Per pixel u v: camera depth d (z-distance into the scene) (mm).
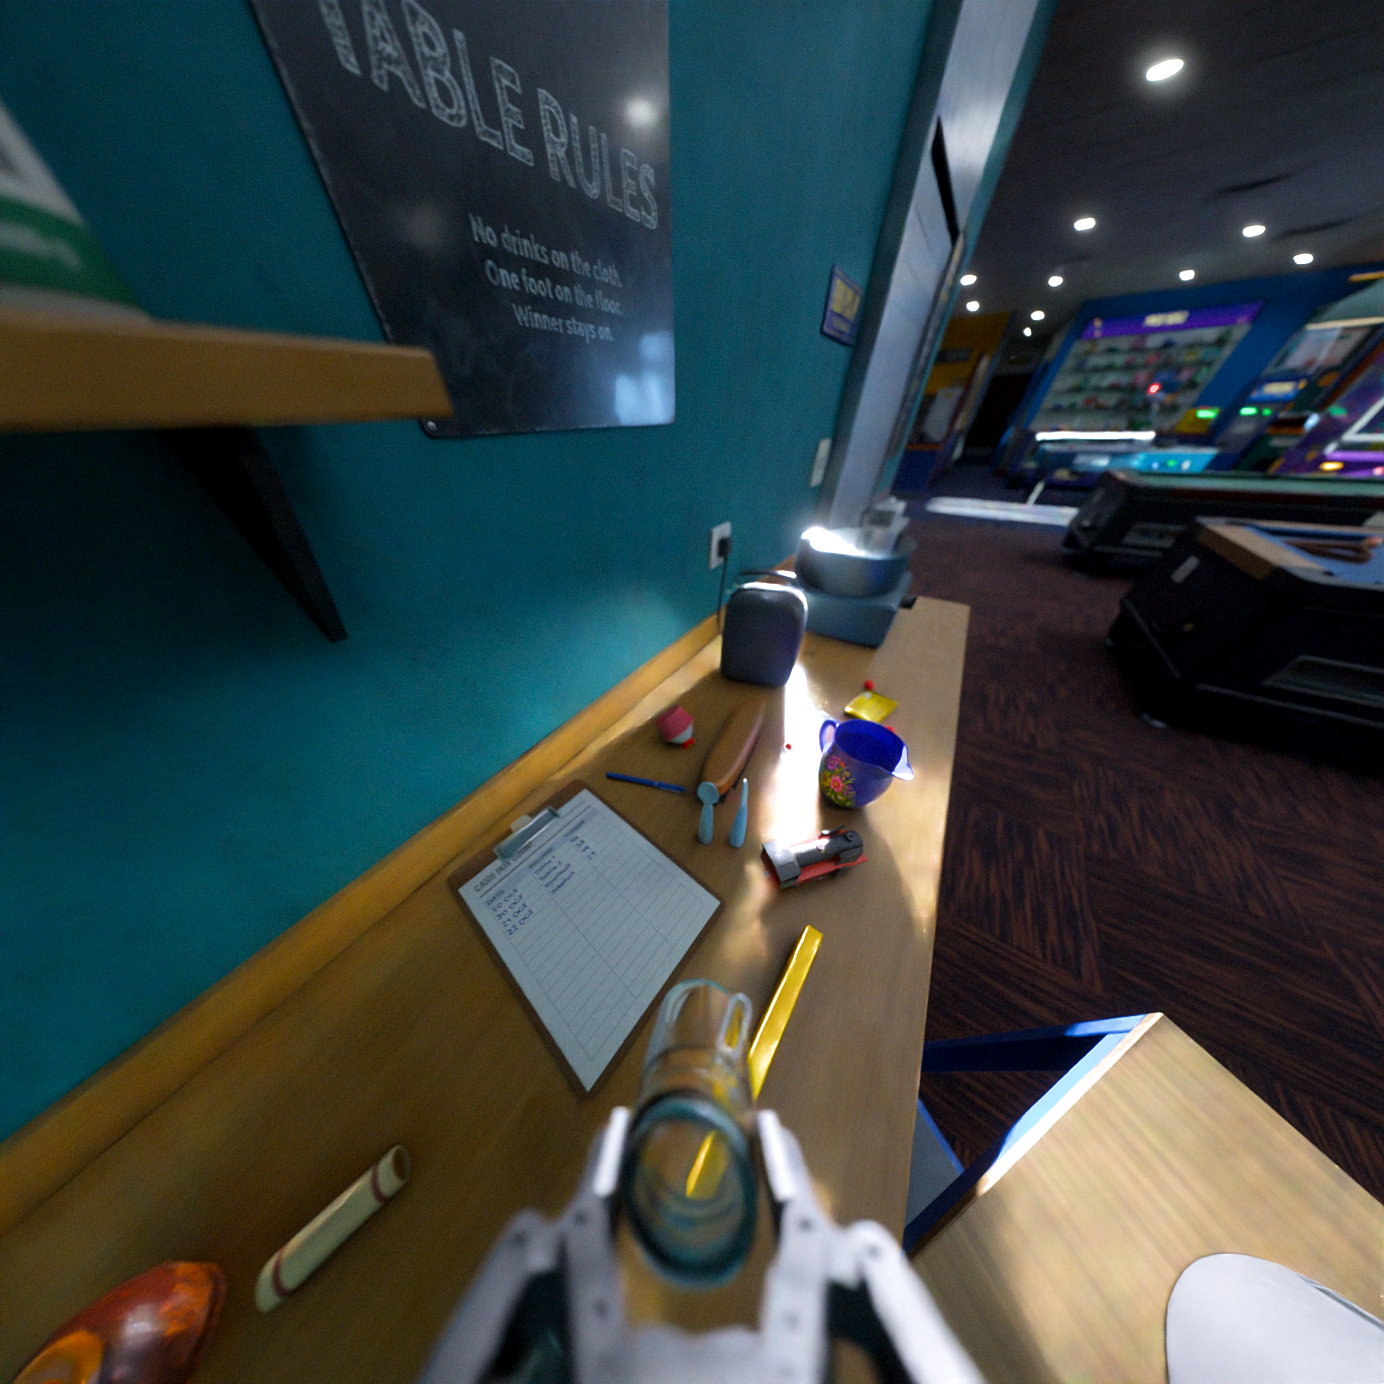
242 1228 260
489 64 250
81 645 207
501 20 247
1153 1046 346
